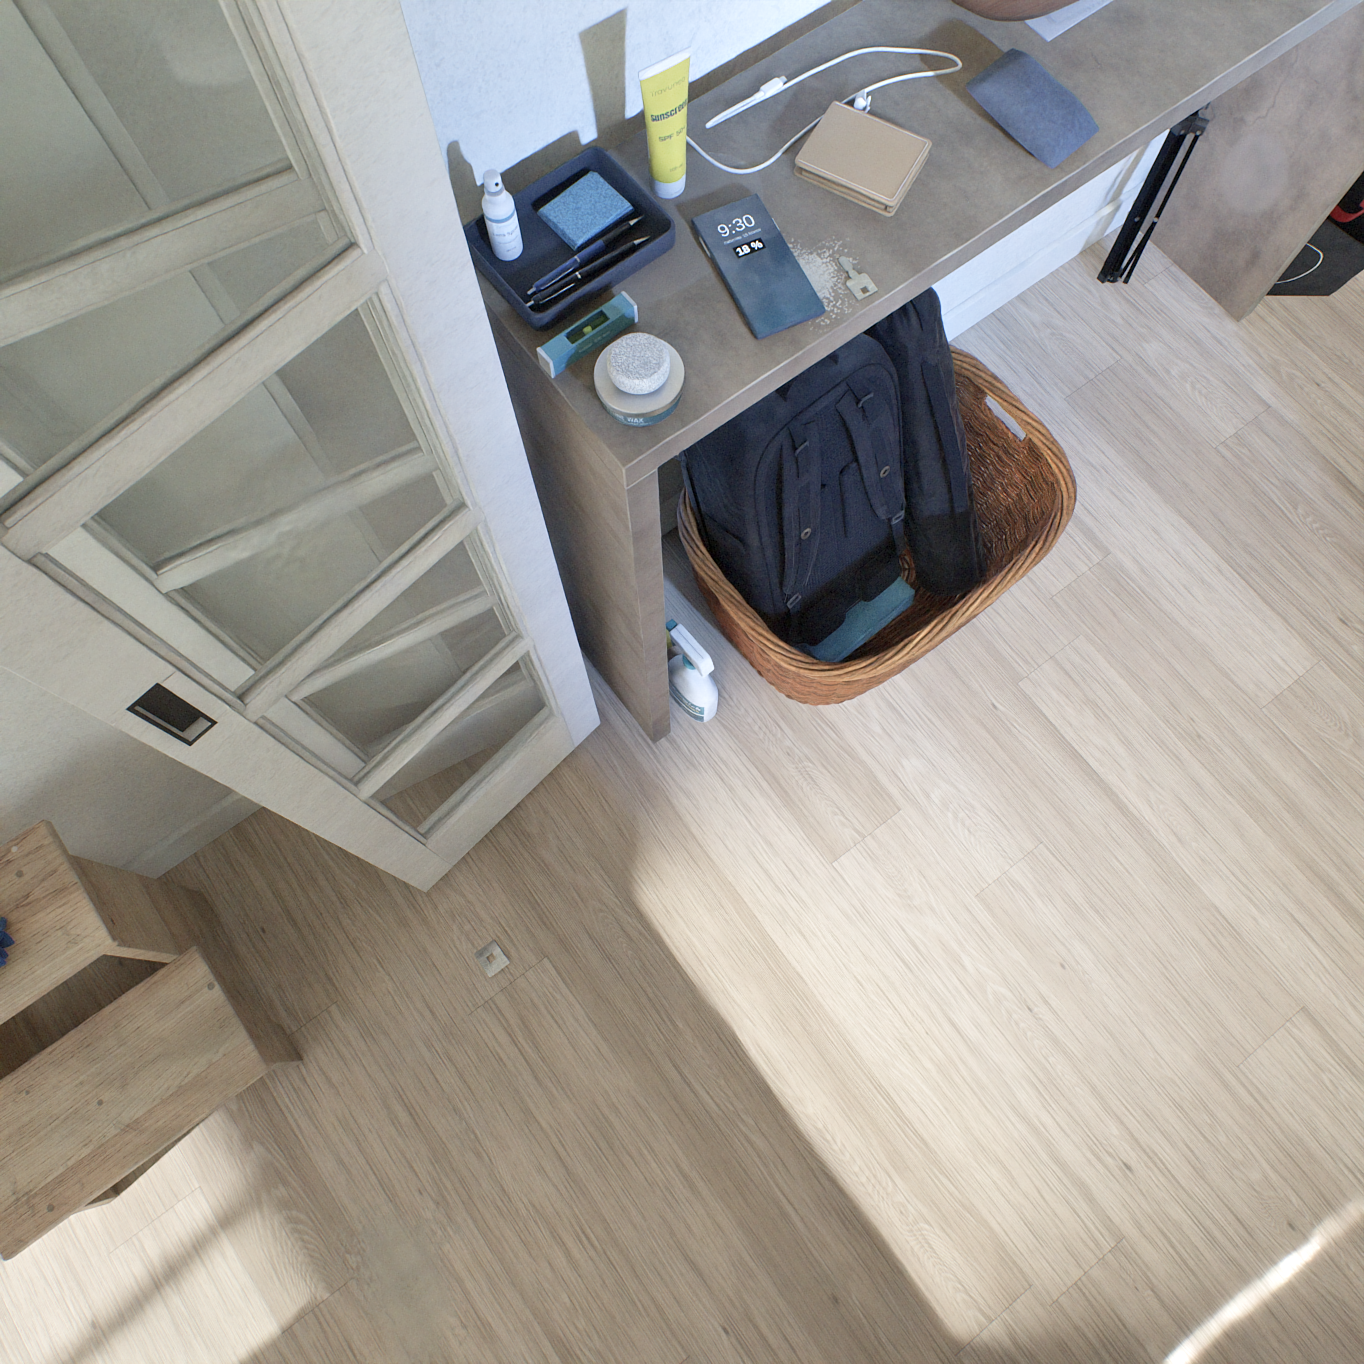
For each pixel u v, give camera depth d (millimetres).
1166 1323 1612
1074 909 1804
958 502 1741
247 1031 1512
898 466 1617
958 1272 1633
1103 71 1113
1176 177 1980
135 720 836
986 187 1066
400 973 1773
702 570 1665
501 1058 1731
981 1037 1740
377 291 726
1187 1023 1747
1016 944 1786
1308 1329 1609
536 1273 1634
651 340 953
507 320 1018
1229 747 1893
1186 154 1941
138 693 814
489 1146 1690
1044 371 2136
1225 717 1910
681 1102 1710
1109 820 1852
